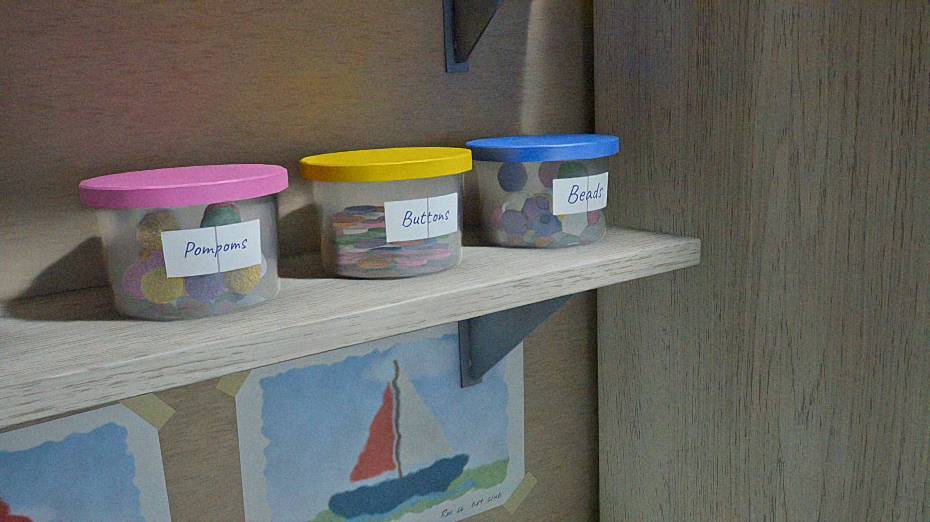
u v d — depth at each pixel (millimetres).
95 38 588
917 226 582
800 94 640
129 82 605
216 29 634
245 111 656
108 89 598
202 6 626
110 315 526
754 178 686
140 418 645
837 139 621
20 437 598
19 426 597
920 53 562
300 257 680
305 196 695
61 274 598
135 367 440
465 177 784
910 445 611
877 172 600
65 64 580
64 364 433
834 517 674
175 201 480
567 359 894
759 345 708
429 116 752
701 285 750
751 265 702
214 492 689
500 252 663
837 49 610
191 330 485
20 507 605
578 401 912
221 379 677
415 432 794
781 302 683
